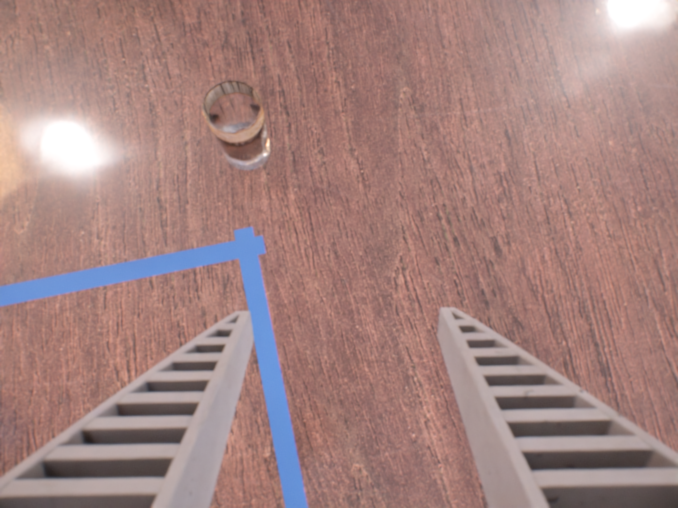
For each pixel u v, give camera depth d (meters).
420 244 0.397
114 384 0.356
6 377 0.352
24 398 0.350
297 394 0.362
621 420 0.088
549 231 0.407
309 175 0.406
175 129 0.409
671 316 0.395
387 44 0.443
